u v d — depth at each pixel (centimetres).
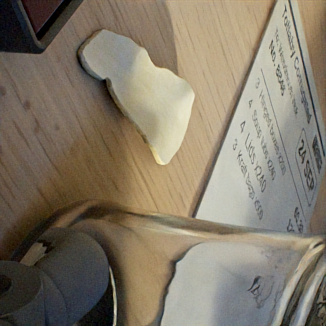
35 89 19.6
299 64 39.6
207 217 30.6
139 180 25.3
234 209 33.3
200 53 28.6
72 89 21.1
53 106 20.4
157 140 24.5
